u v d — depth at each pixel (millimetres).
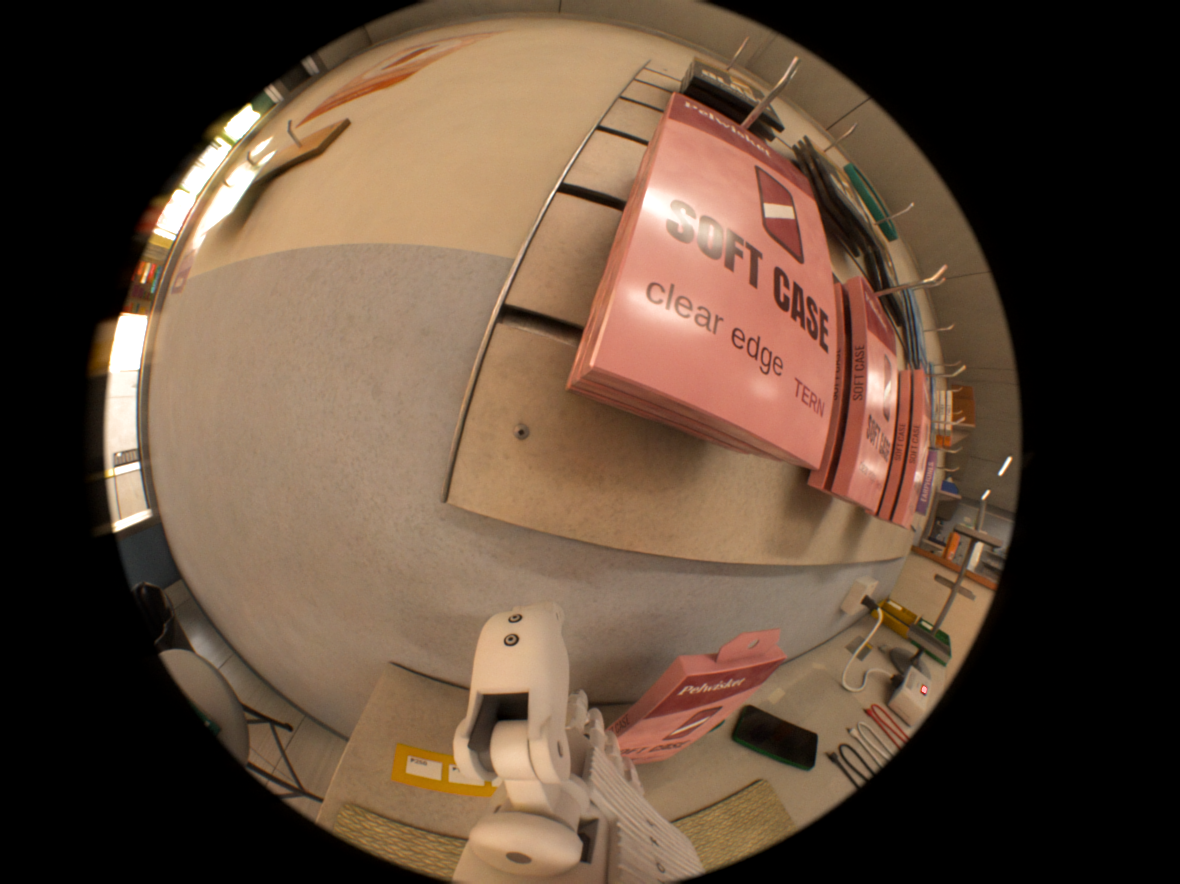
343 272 122
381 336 132
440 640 160
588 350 64
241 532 130
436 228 126
